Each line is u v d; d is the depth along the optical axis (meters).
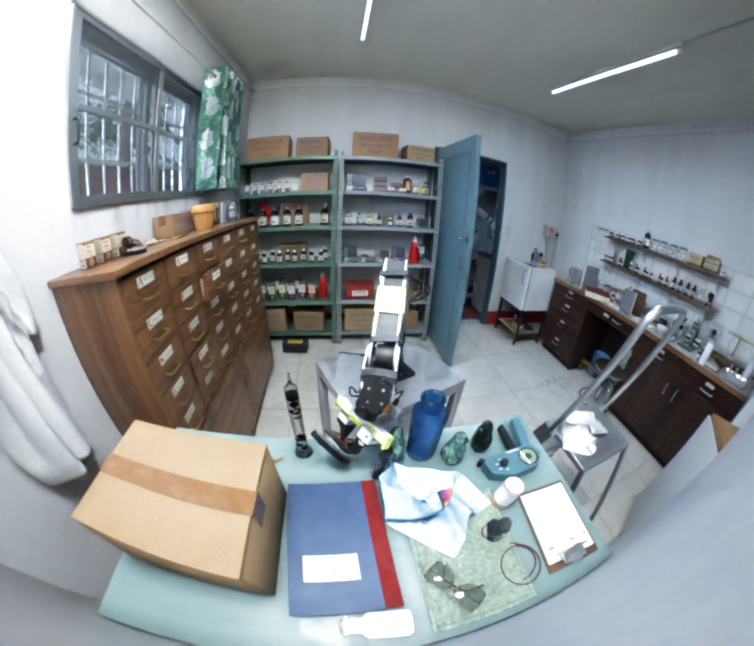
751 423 0.187
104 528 0.184
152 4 0.359
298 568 0.340
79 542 0.296
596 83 1.035
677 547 0.093
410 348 1.185
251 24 0.863
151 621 0.161
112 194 0.607
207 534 0.250
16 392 0.218
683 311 0.400
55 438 0.295
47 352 0.376
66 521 0.288
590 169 2.112
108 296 0.455
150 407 0.619
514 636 0.132
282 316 2.572
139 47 0.425
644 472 1.039
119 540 0.181
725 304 0.851
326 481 0.577
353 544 0.406
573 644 0.061
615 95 1.055
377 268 2.804
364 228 2.283
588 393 0.570
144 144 0.713
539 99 1.673
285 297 2.544
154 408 0.622
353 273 2.793
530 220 2.762
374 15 0.911
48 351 0.380
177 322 0.775
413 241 2.432
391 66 1.624
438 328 2.643
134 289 0.526
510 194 2.601
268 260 2.461
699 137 0.771
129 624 0.138
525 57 1.086
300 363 2.357
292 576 0.322
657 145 1.176
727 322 0.836
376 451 0.680
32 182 0.266
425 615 0.271
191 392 0.796
